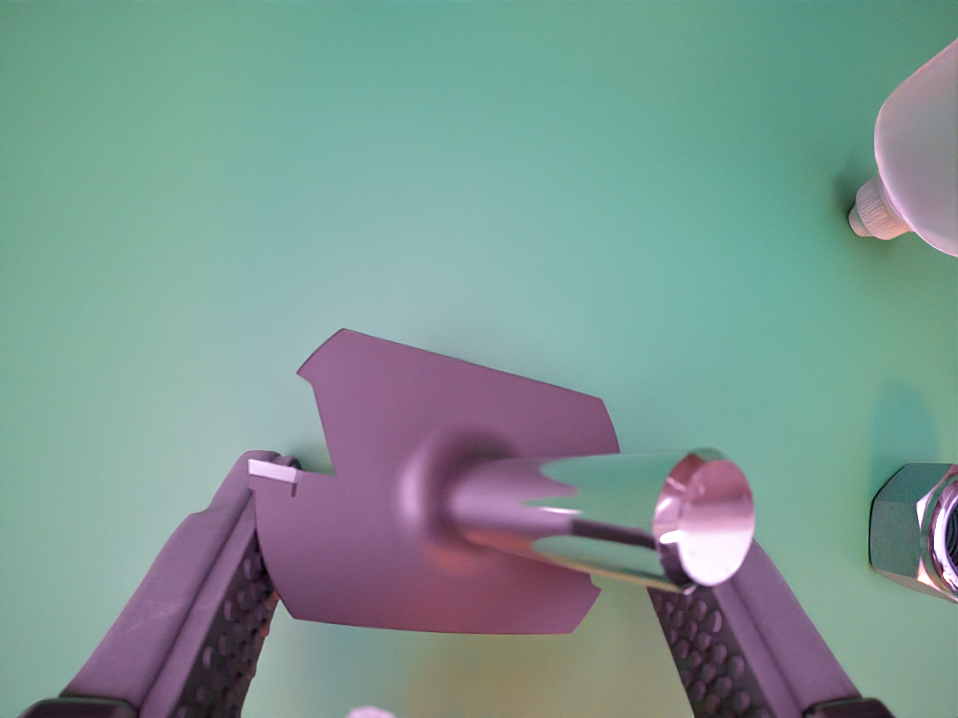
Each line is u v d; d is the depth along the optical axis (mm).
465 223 115
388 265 113
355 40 121
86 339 105
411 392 83
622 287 116
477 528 68
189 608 53
